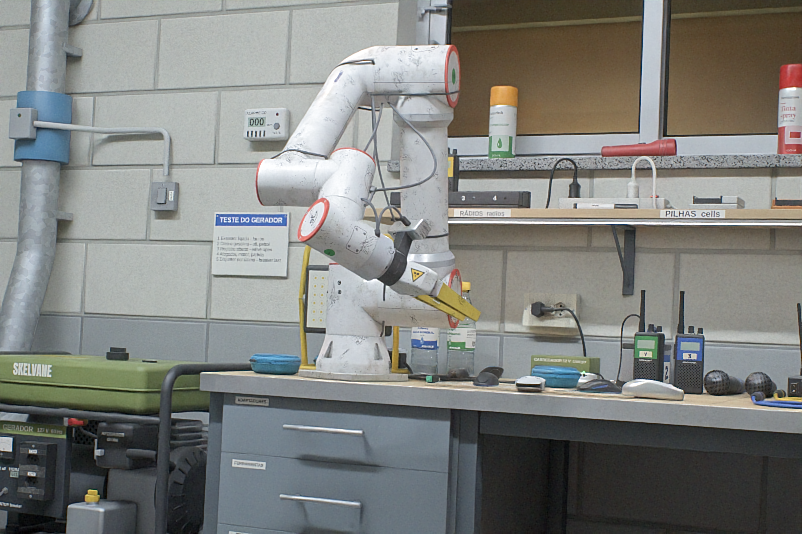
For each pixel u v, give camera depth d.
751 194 2.746
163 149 3.379
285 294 3.202
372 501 2.385
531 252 2.943
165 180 3.371
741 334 2.737
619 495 2.824
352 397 2.399
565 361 2.713
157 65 3.409
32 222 3.381
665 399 2.258
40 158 3.369
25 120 3.348
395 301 2.454
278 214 3.213
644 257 2.834
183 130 3.357
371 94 2.394
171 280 3.345
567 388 2.453
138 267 3.390
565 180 2.920
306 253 2.847
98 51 3.487
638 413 2.175
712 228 2.775
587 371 2.695
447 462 2.328
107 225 3.440
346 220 2.037
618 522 2.827
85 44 3.506
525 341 2.936
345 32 3.176
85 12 3.493
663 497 2.785
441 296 2.120
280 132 3.190
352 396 2.400
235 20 3.311
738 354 2.737
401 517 2.359
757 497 2.704
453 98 2.413
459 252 3.016
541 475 2.788
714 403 2.209
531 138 3.079
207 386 2.532
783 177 2.721
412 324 2.479
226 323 3.273
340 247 2.035
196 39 3.357
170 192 3.328
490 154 3.012
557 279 2.913
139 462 2.807
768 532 2.690
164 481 2.693
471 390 2.303
